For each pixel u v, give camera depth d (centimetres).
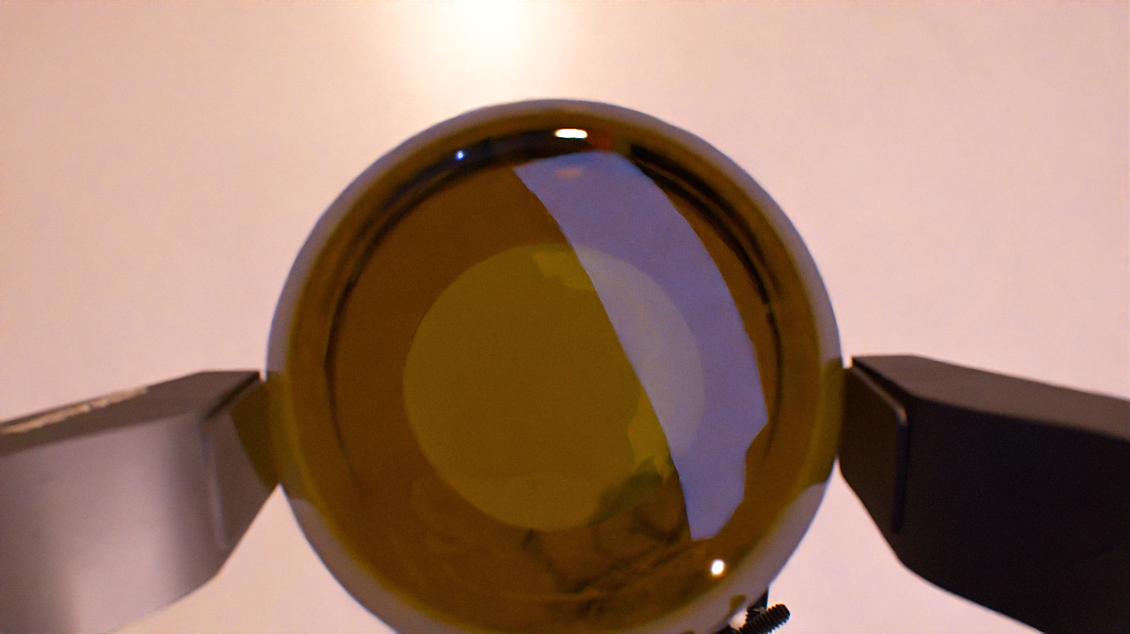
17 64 27.4
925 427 8.8
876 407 9.7
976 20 32.1
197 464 9.2
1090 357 28.7
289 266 26.5
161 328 25.5
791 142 29.8
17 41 27.6
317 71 28.5
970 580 8.7
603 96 29.5
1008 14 32.4
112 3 28.4
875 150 30.1
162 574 9.0
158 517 8.9
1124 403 8.3
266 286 26.2
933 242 29.3
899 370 9.9
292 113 28.0
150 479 8.7
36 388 24.6
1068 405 8.3
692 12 30.9
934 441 8.7
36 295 25.4
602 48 30.0
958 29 31.9
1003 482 8.2
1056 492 7.9
